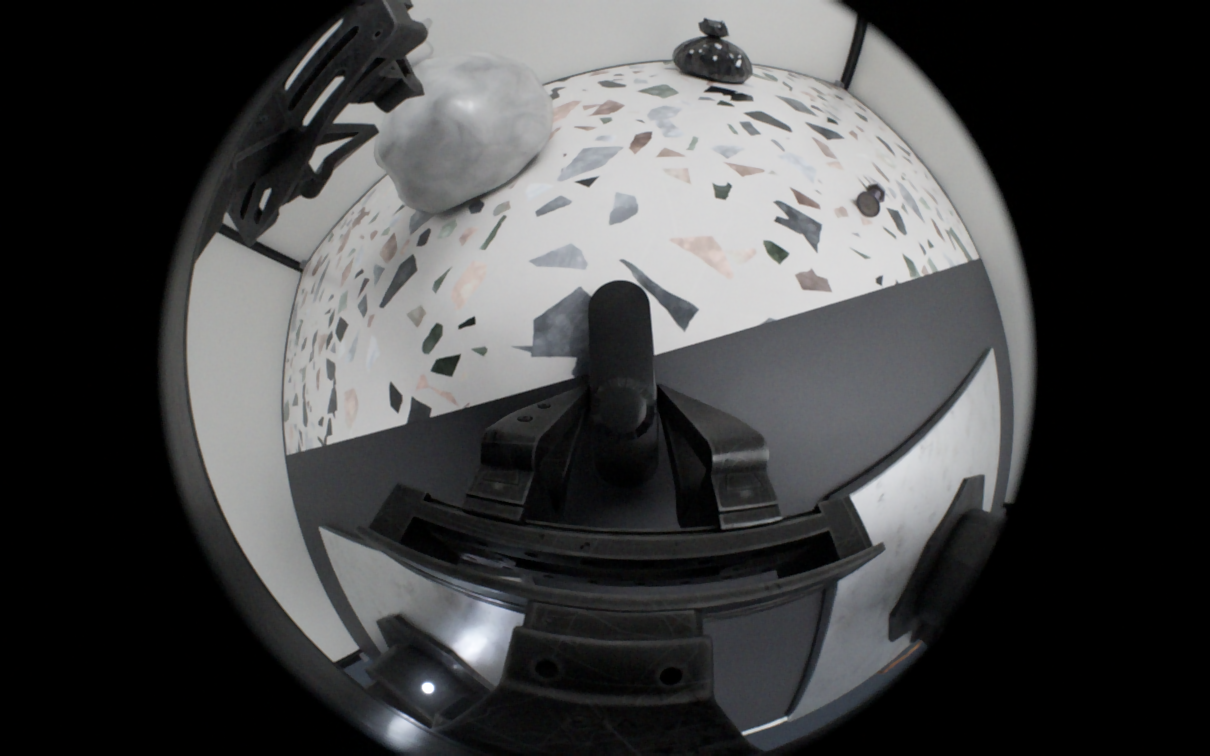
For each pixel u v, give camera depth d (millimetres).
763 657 87
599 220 176
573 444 114
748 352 141
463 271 194
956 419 67
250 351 212
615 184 180
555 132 212
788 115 163
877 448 107
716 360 144
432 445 174
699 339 147
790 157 154
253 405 207
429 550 58
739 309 145
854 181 135
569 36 172
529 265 180
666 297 156
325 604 169
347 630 168
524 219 191
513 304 177
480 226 201
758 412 134
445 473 167
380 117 193
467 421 170
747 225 153
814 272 137
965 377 74
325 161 61
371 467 187
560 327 166
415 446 177
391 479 179
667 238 163
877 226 126
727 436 70
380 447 187
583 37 177
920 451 81
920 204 106
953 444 65
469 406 171
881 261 122
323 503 206
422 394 182
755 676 80
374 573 151
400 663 83
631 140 188
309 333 272
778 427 129
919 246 108
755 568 56
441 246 208
